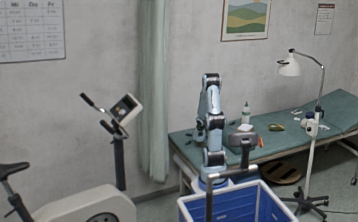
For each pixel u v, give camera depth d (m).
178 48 2.901
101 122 1.964
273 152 3.067
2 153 2.229
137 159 2.932
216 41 3.121
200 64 3.082
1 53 2.068
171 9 2.761
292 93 3.924
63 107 2.422
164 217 2.952
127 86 2.702
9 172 1.833
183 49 2.933
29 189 2.407
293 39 3.703
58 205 2.128
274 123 3.515
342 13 4.058
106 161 2.752
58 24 2.244
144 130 2.719
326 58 4.109
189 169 2.880
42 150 2.401
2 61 2.083
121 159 2.312
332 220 3.318
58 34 2.261
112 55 2.557
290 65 3.083
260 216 2.572
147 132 2.729
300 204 3.248
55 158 2.477
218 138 2.344
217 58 3.179
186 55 2.968
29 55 2.178
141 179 3.009
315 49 3.953
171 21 2.791
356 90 4.515
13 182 2.322
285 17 3.548
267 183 3.671
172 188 3.238
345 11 4.080
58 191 2.553
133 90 2.744
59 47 2.288
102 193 2.280
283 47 3.648
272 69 3.640
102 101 2.602
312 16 3.778
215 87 2.368
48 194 2.508
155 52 2.446
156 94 2.536
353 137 4.634
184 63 2.977
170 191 3.232
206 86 2.352
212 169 2.371
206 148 2.370
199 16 2.941
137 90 2.767
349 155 4.470
